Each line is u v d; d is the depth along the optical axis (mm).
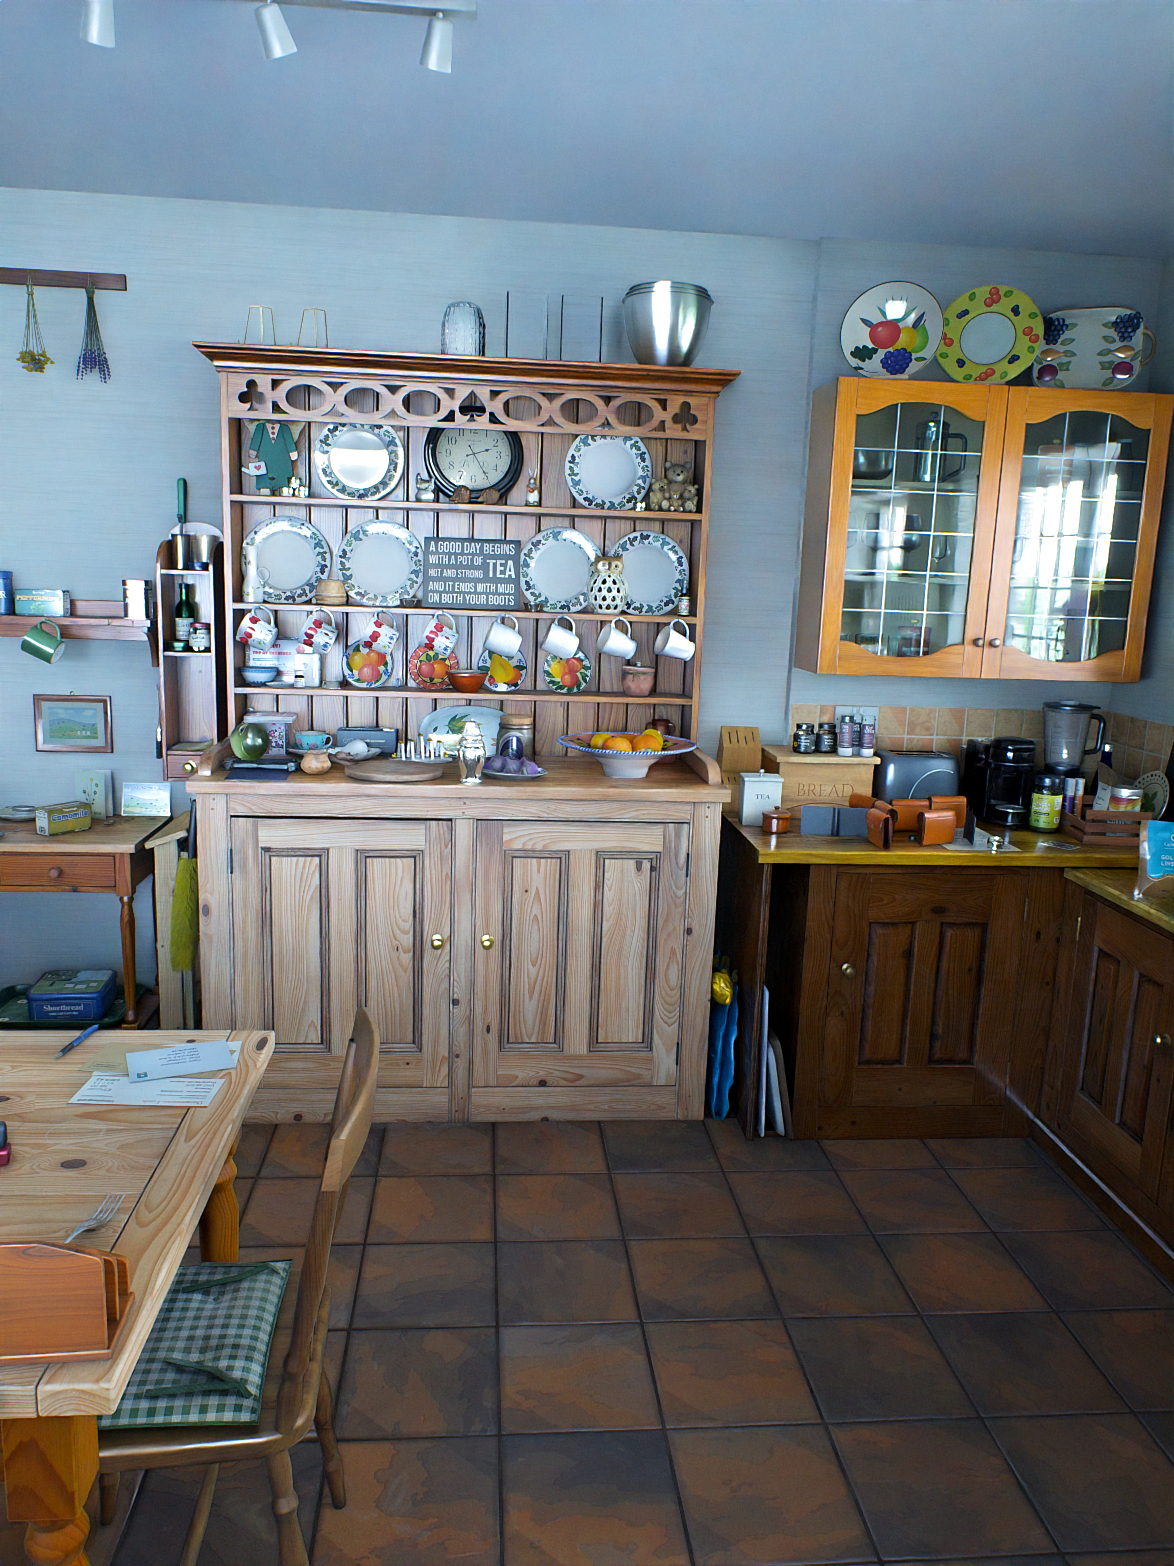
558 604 3520
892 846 3140
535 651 3588
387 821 3103
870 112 2520
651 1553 1853
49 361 3330
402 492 3460
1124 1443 2131
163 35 2269
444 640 3349
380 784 3064
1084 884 3038
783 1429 2136
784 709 3724
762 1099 3193
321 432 3385
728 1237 2760
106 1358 1161
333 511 3452
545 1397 2197
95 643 3491
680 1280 2580
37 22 2235
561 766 3452
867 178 2924
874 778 3597
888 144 2696
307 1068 3215
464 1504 1938
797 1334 2408
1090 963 3038
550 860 3175
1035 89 2374
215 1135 1628
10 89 2560
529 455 3473
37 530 3414
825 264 3436
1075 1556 1876
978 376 3375
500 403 3291
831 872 3104
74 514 3415
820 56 2263
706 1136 3254
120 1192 1473
